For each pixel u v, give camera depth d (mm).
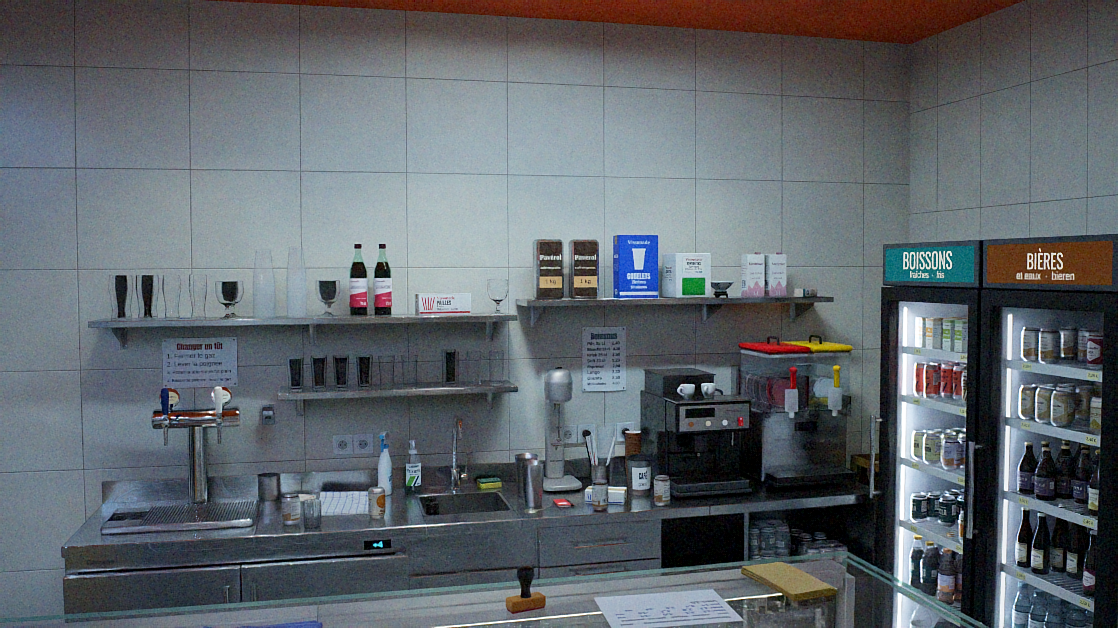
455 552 3557
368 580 3436
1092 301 2749
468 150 4116
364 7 3969
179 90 3814
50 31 3684
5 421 3702
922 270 3570
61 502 3766
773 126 4466
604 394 4314
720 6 3980
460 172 4112
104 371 3788
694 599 1558
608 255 4292
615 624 1450
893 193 4640
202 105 3839
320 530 3414
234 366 3907
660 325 4367
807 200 4526
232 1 3847
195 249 3856
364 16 3984
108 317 3783
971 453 3210
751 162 4446
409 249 4071
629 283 4134
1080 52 3553
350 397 3791
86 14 3714
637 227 4320
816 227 4543
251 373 3931
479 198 4137
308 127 3947
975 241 3268
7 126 3660
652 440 4122
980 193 4145
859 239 4603
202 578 3292
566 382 4009
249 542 3331
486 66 4120
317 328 3990
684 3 3936
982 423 3238
